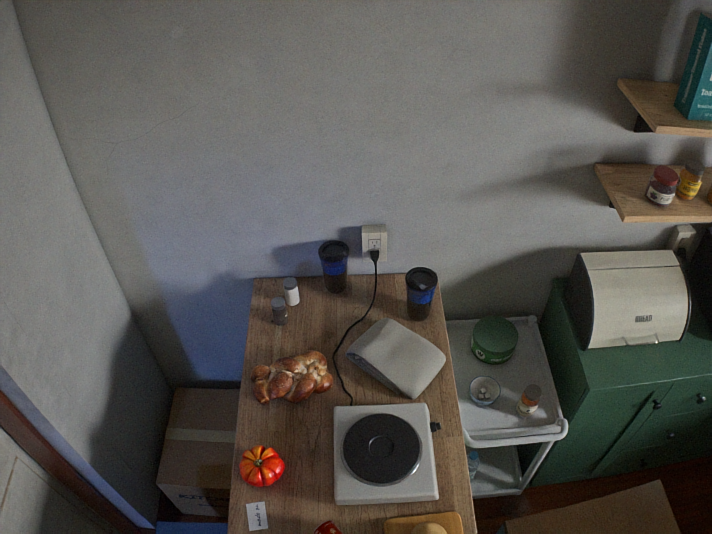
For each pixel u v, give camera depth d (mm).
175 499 1912
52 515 1420
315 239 1618
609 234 1645
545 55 1211
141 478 1771
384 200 1522
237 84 1246
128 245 1604
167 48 1163
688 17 1114
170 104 1271
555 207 1558
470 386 1659
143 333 1921
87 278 1496
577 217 1589
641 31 1152
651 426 1730
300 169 1435
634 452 1890
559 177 1479
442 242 1646
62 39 1112
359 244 1640
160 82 1225
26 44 1106
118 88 1225
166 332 1919
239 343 1976
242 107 1292
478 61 1225
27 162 1163
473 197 1524
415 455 1232
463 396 1685
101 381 1545
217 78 1231
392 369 1418
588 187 1506
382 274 1728
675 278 1535
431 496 1180
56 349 1287
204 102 1275
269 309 1632
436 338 1551
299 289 1687
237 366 2084
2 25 997
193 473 1832
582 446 1806
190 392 2073
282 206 1523
